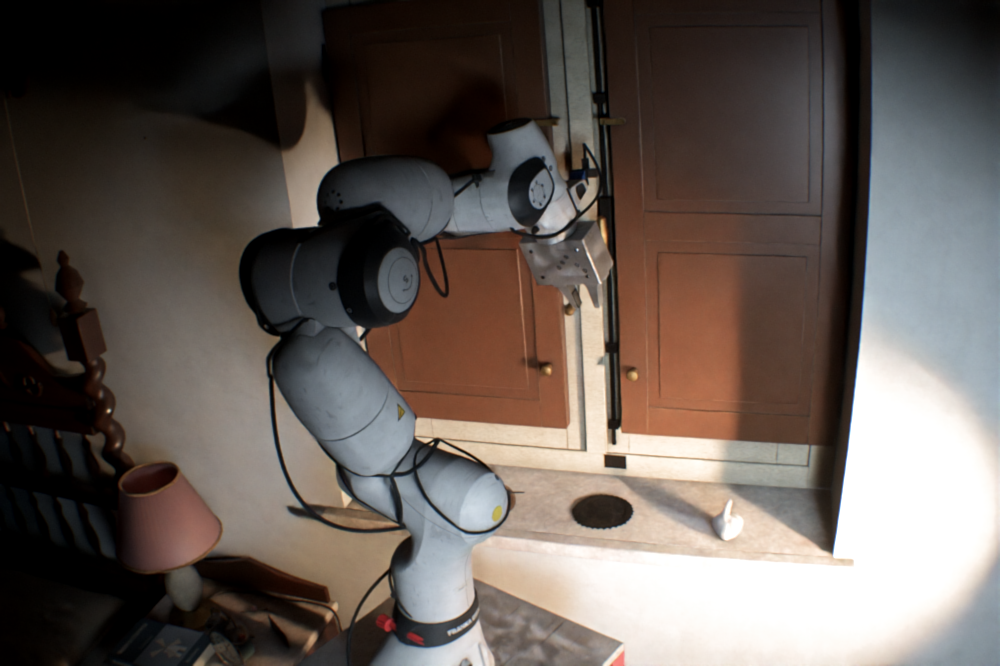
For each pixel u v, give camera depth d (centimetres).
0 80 158.6
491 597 139.5
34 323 182.6
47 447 198.9
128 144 154.4
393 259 87.5
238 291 159.6
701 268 149.6
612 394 167.4
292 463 172.7
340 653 129.3
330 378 90.2
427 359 175.1
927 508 133.2
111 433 177.8
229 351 166.2
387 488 107.8
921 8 104.2
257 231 152.8
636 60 138.5
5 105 154.8
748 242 144.9
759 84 133.7
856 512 137.8
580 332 165.3
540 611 135.1
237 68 140.9
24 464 205.6
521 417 173.5
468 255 162.9
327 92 158.2
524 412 172.8
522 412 172.9
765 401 155.6
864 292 123.2
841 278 141.9
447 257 164.4
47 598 186.3
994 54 103.0
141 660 161.9
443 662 114.7
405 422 99.9
